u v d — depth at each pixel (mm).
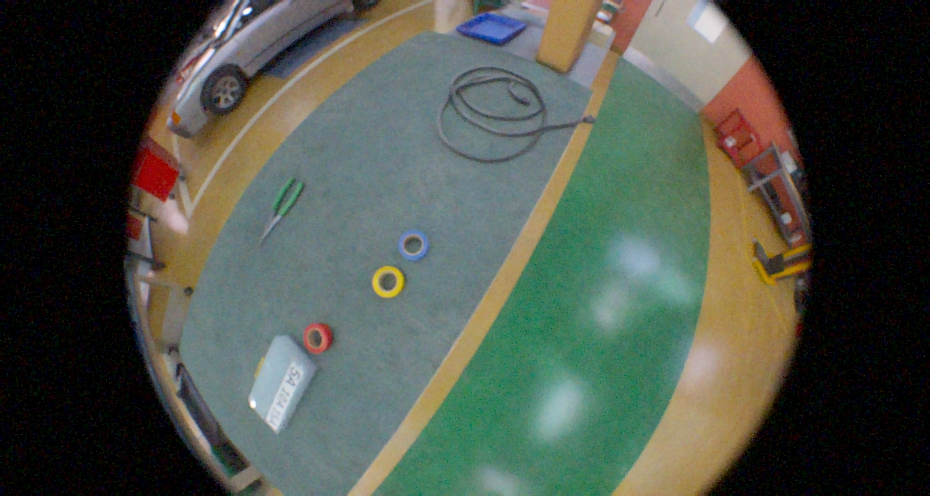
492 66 553
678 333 1114
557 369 1066
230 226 403
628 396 1009
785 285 1231
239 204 420
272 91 1669
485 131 486
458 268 398
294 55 1902
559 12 443
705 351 1067
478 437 954
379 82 536
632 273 1224
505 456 919
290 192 431
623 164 1458
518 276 1202
